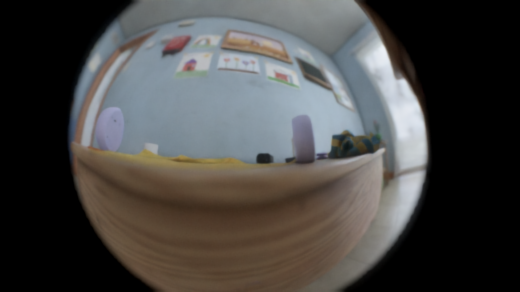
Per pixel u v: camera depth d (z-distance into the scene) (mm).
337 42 942
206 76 511
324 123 662
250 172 75
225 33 680
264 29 897
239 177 65
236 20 849
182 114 433
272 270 61
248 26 834
